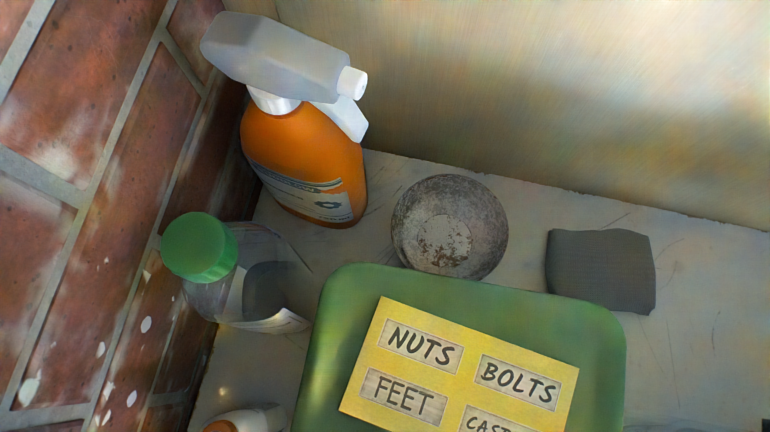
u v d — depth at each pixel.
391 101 0.418
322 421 0.275
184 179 0.346
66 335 0.252
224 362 0.453
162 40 0.289
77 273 0.251
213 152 0.383
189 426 0.436
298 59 0.253
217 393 0.445
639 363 0.456
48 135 0.214
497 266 0.482
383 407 0.274
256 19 0.256
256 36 0.252
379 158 0.515
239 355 0.455
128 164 0.276
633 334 0.464
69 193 0.239
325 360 0.282
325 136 0.337
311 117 0.324
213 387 0.446
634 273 0.455
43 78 0.205
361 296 0.296
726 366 0.455
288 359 0.454
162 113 0.300
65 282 0.245
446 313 0.293
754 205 0.451
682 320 0.468
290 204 0.450
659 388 0.449
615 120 0.371
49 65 0.206
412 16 0.311
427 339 0.284
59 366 0.251
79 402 0.276
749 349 0.460
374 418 0.272
